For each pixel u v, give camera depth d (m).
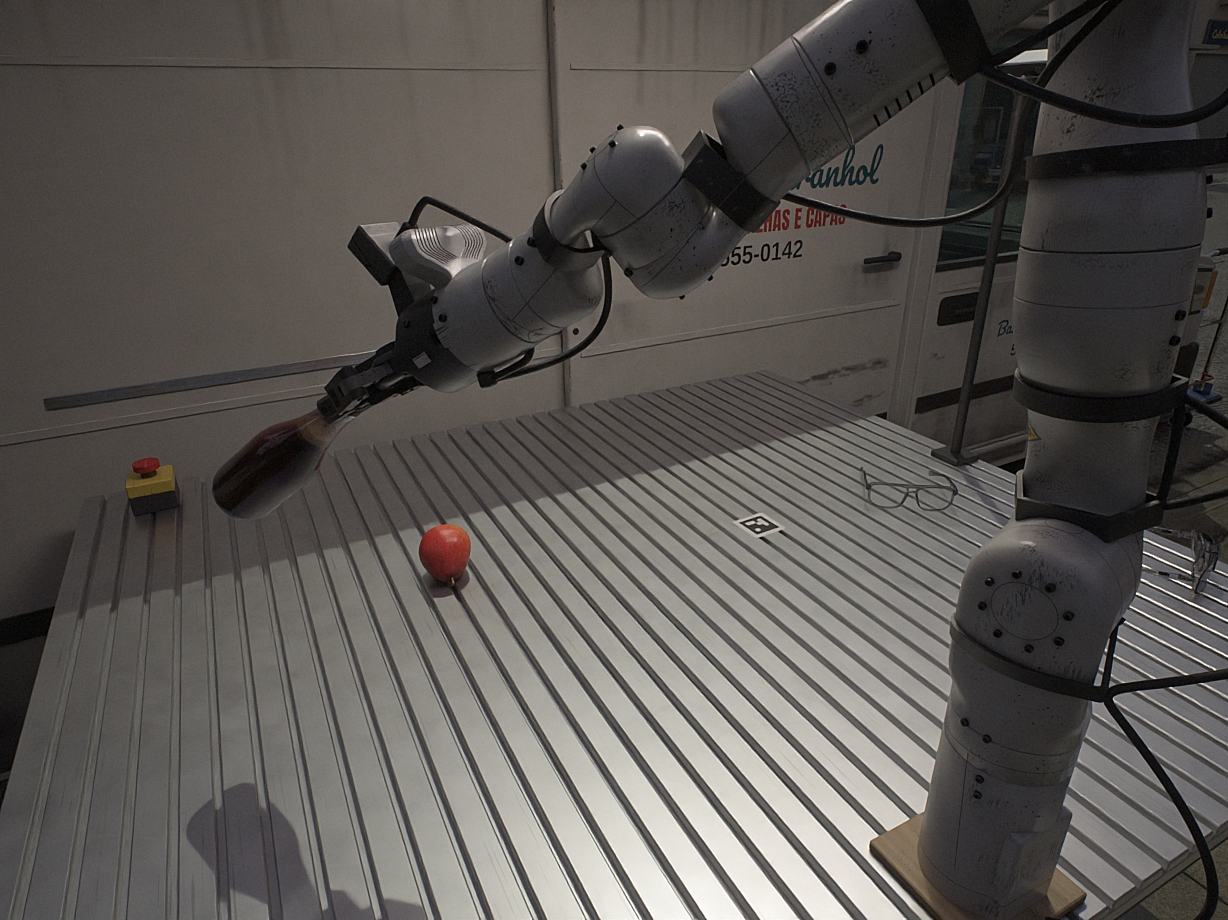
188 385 1.399
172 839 0.707
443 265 0.538
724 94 0.433
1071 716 0.506
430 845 0.683
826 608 1.008
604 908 0.626
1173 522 2.964
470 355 0.542
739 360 1.945
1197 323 3.055
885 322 2.147
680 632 0.958
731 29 1.609
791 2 1.652
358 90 1.361
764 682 0.871
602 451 1.480
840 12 0.403
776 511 1.259
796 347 2.022
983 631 0.523
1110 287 0.420
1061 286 0.435
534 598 1.031
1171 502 0.496
